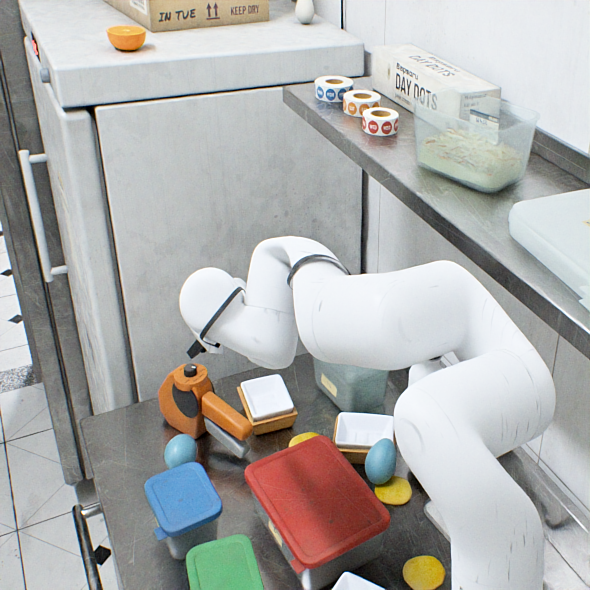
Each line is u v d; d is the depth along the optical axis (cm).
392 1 149.8
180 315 163.5
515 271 86.1
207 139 150.0
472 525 60.7
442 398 62.0
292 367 167.6
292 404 148.9
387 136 120.5
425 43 142.1
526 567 62.5
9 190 195.7
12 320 339.7
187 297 88.2
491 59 125.0
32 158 184.5
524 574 62.6
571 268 87.4
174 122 145.1
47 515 248.5
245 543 116.4
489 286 139.0
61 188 162.7
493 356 68.8
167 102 142.8
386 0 151.8
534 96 117.2
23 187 197.4
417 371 144.6
